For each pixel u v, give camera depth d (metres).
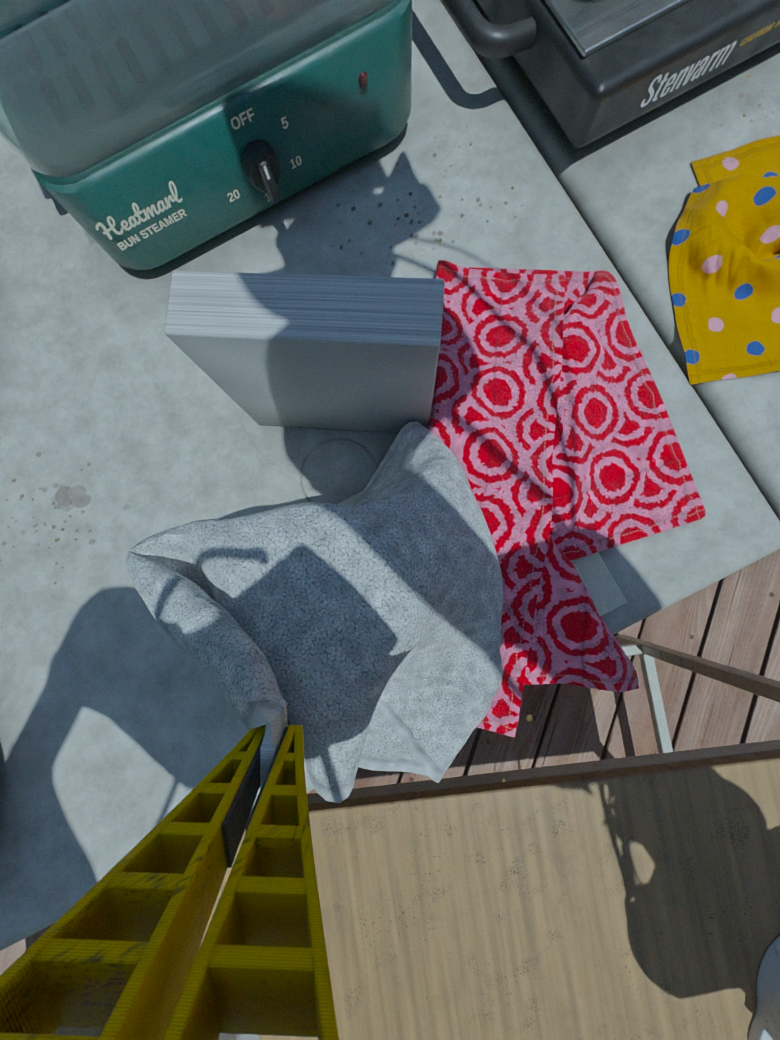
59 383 0.334
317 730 0.168
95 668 0.309
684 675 0.972
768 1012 0.353
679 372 0.303
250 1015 0.062
